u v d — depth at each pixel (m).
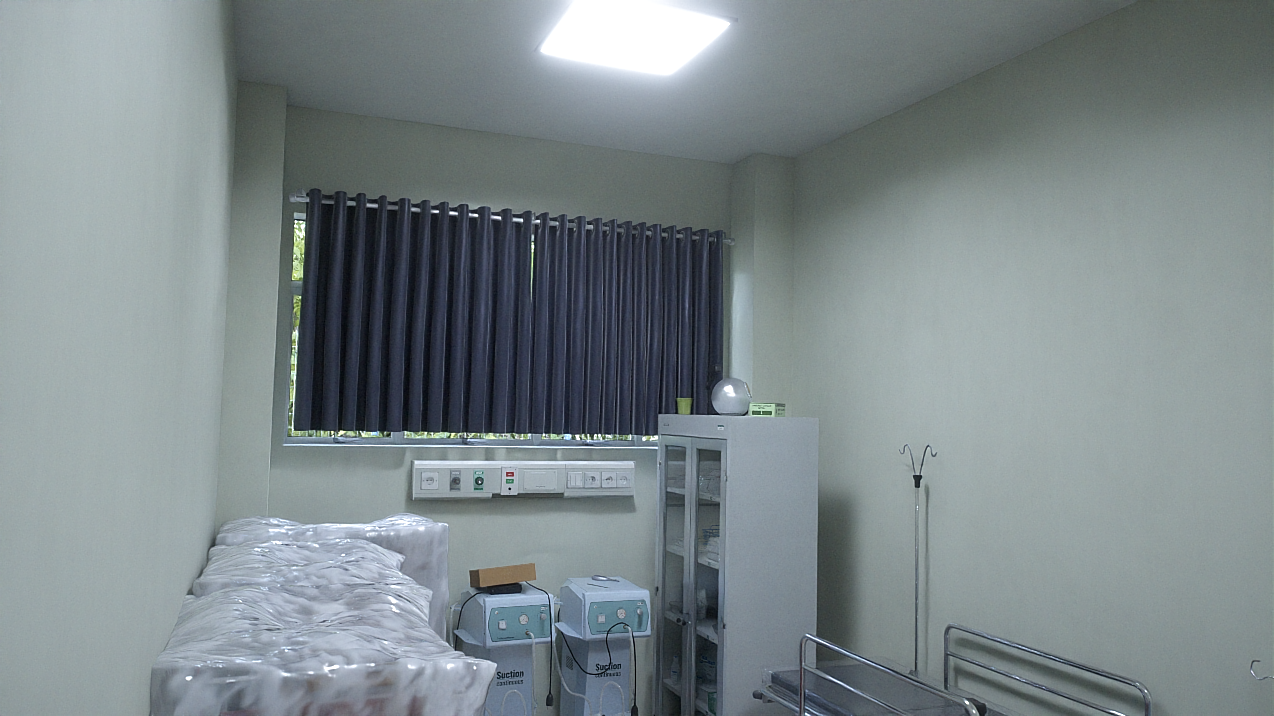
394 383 4.497
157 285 1.501
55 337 0.787
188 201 1.990
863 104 4.337
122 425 1.194
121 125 1.072
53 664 0.843
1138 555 3.104
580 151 5.090
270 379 4.192
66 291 0.821
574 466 4.912
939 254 4.092
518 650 4.400
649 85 4.152
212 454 3.554
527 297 4.753
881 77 3.987
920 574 4.113
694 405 5.140
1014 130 3.711
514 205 4.938
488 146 4.902
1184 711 2.926
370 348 4.468
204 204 2.473
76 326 0.872
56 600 0.843
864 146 4.648
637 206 5.198
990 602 3.716
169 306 1.704
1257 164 2.789
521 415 4.715
